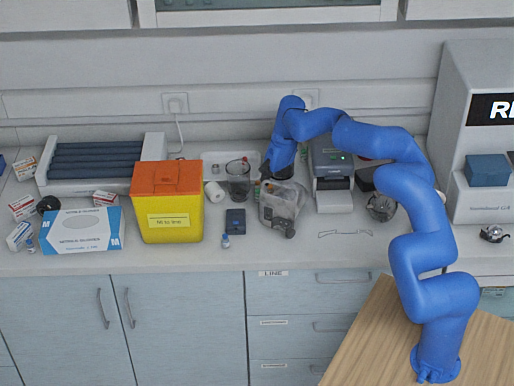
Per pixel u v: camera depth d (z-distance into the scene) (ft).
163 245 6.480
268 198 6.406
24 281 6.503
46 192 7.005
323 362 7.463
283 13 5.639
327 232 6.560
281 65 7.199
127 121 7.653
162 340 7.156
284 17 5.663
